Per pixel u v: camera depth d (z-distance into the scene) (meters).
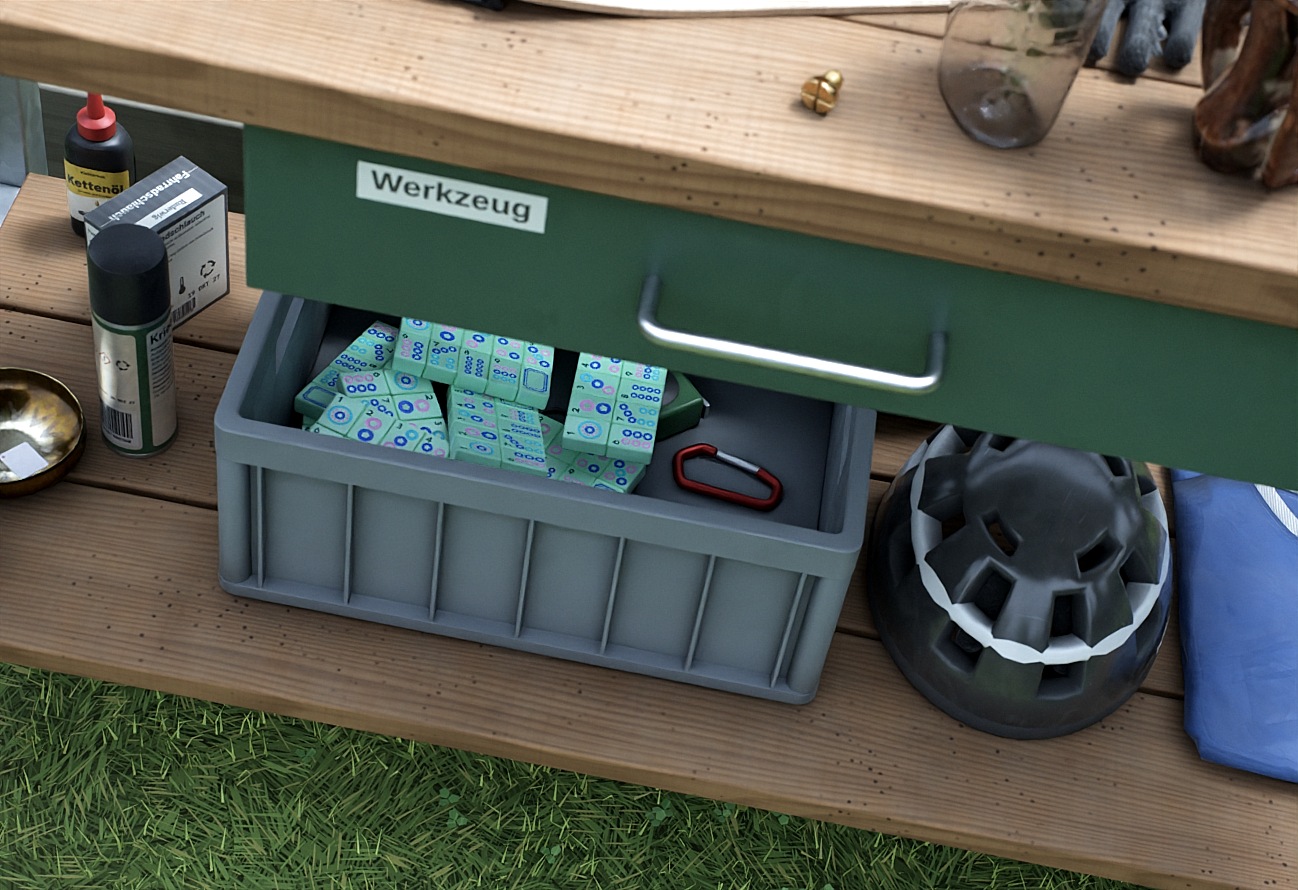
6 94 1.654
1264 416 1.064
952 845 1.419
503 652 1.454
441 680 1.433
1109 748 1.464
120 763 1.664
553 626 1.437
